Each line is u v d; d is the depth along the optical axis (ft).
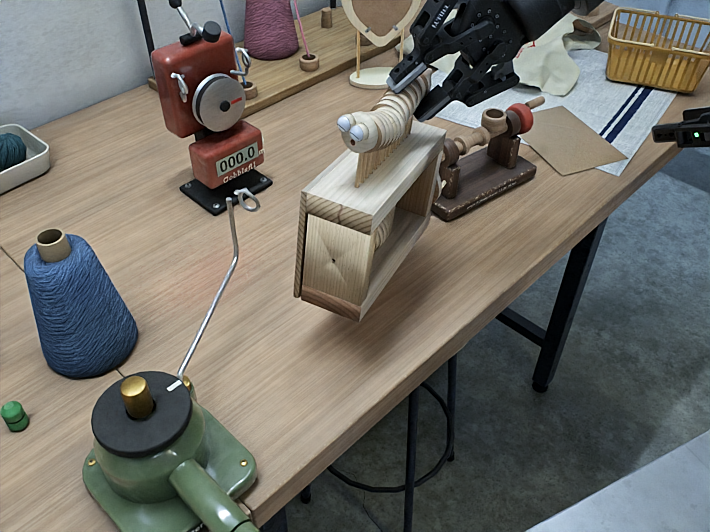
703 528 2.027
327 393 2.178
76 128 3.347
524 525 4.771
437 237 2.749
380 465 5.112
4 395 2.167
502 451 5.205
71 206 2.888
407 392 2.308
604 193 2.973
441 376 5.732
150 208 2.880
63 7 3.178
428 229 2.786
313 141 3.270
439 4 1.912
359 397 2.168
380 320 2.413
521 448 5.225
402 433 5.319
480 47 2.043
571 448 5.227
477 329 2.514
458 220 2.830
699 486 2.127
